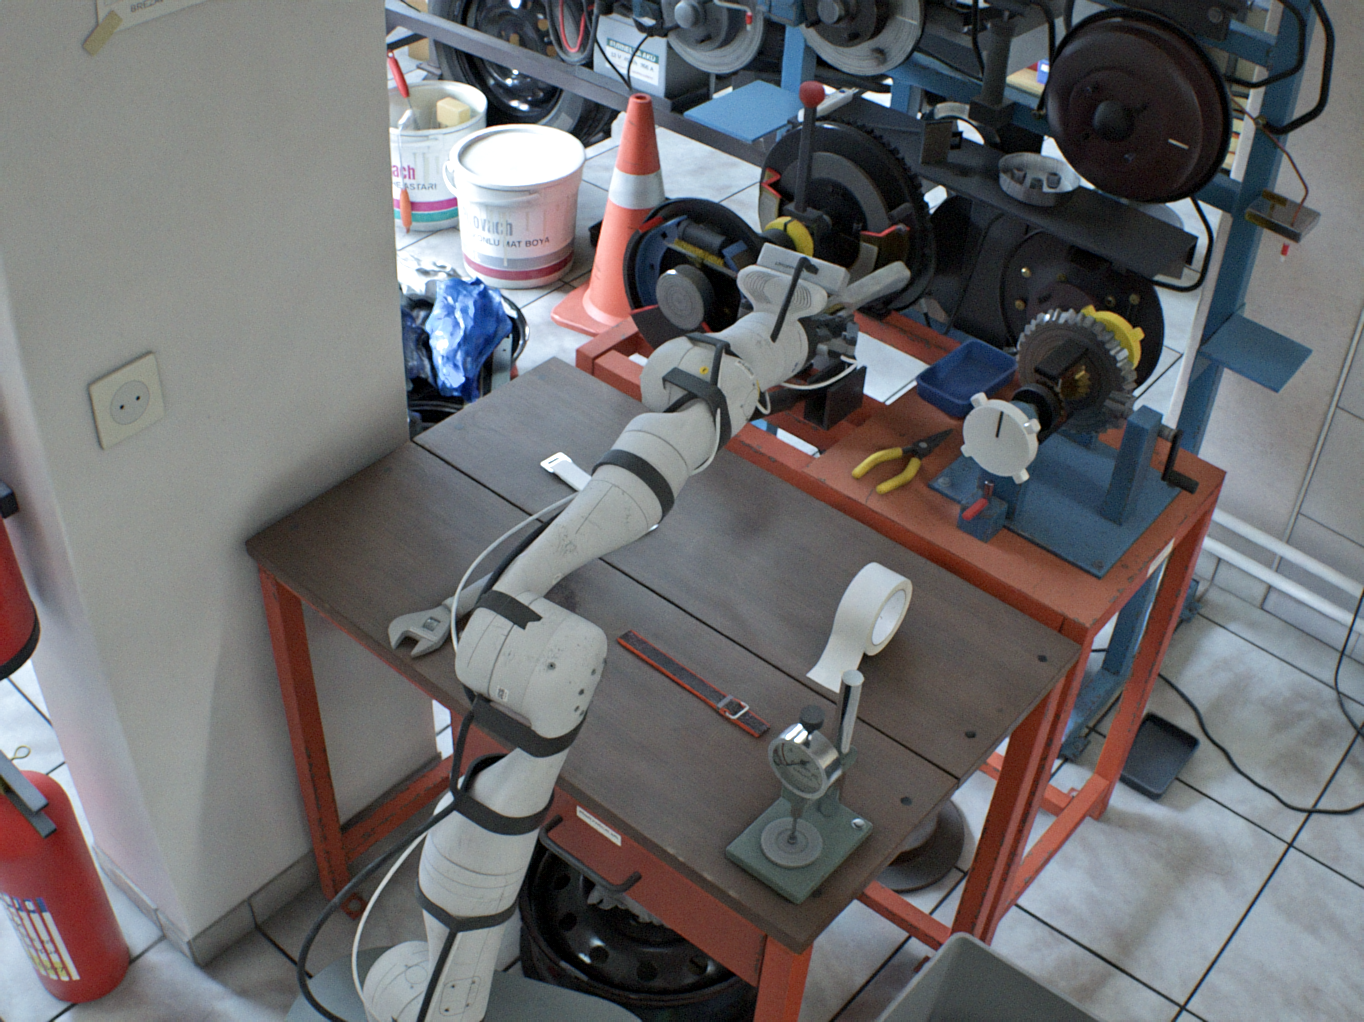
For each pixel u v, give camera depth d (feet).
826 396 6.546
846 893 4.651
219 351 5.286
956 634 5.552
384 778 7.390
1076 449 6.407
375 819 7.204
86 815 6.902
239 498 5.716
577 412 6.455
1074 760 8.135
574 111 11.471
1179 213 13.099
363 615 5.466
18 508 5.285
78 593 5.266
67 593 5.358
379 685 7.007
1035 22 8.182
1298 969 7.103
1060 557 5.891
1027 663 5.455
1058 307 7.268
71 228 4.511
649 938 6.707
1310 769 8.145
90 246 4.607
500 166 11.045
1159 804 7.928
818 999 6.944
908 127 7.430
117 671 5.584
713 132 10.183
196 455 5.429
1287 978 7.062
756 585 5.699
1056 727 5.979
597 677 3.997
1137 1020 6.882
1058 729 5.989
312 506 5.908
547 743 3.960
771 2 7.157
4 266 4.365
